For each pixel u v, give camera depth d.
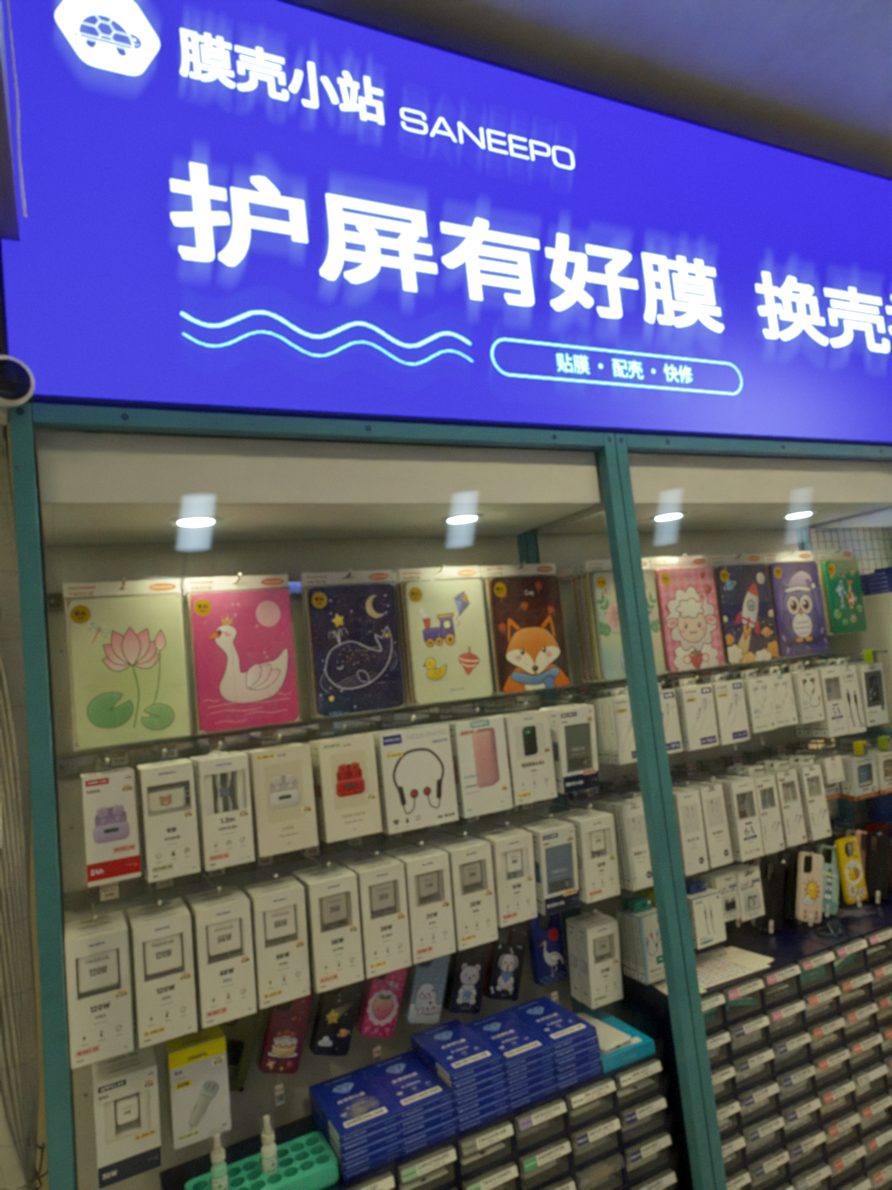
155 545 1.577
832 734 2.061
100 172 1.246
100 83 1.265
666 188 1.819
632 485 1.702
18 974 1.335
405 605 1.620
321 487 1.380
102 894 1.432
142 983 1.241
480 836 1.599
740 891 1.875
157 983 1.250
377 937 1.420
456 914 1.494
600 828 1.662
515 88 1.654
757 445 1.846
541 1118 1.434
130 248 1.251
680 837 1.799
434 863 1.481
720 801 1.870
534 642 1.735
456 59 1.594
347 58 1.479
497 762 1.589
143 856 1.309
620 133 1.775
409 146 1.515
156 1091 1.273
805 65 1.900
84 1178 1.387
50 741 1.112
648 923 1.714
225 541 1.634
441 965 1.628
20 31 1.221
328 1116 1.355
